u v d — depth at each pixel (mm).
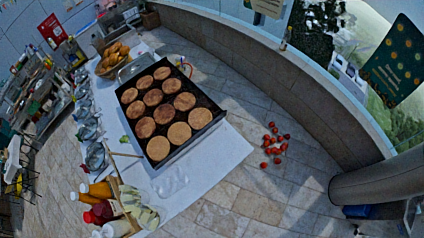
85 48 2425
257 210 1227
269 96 1864
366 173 748
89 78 1026
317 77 1111
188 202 590
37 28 1196
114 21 2906
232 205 1271
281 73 1448
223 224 1181
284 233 1073
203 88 1968
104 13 2267
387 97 586
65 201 1175
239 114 1753
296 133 1597
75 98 871
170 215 559
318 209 1138
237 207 1258
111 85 972
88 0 1895
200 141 730
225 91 1929
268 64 1522
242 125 1682
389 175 463
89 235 1006
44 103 2193
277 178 1368
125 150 715
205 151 705
